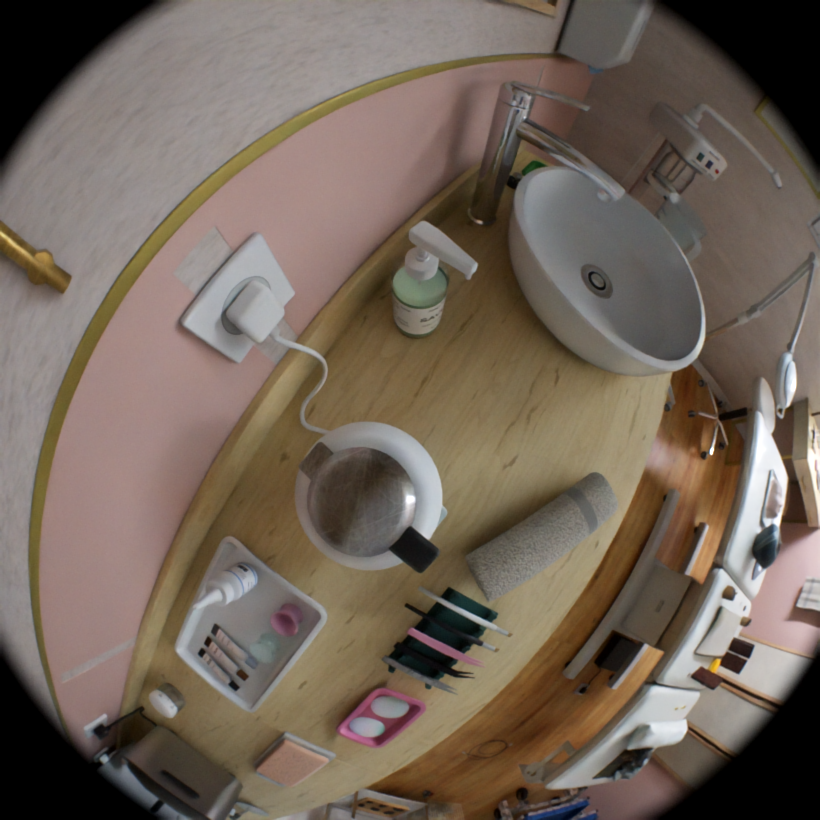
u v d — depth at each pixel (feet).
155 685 0.784
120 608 0.582
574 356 1.229
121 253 0.279
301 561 1.043
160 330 0.460
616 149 2.344
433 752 2.819
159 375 0.517
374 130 0.579
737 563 1.661
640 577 3.285
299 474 0.669
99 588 0.459
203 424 0.773
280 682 0.905
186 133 0.231
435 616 0.974
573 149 0.712
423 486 0.638
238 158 0.353
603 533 1.075
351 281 1.058
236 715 0.816
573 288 1.220
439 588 1.034
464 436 1.152
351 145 0.568
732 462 3.665
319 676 0.927
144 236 0.304
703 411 4.139
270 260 0.615
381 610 1.011
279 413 1.129
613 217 1.210
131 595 0.649
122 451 0.483
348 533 0.555
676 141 1.059
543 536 0.886
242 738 0.765
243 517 1.068
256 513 1.074
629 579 3.409
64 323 0.228
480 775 2.575
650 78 0.961
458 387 1.189
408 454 0.654
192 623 0.918
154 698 0.619
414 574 1.045
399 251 1.179
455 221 1.364
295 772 0.670
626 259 1.273
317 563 1.044
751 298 2.178
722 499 3.764
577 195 1.188
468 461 1.134
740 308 2.507
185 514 0.882
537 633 0.985
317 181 0.584
